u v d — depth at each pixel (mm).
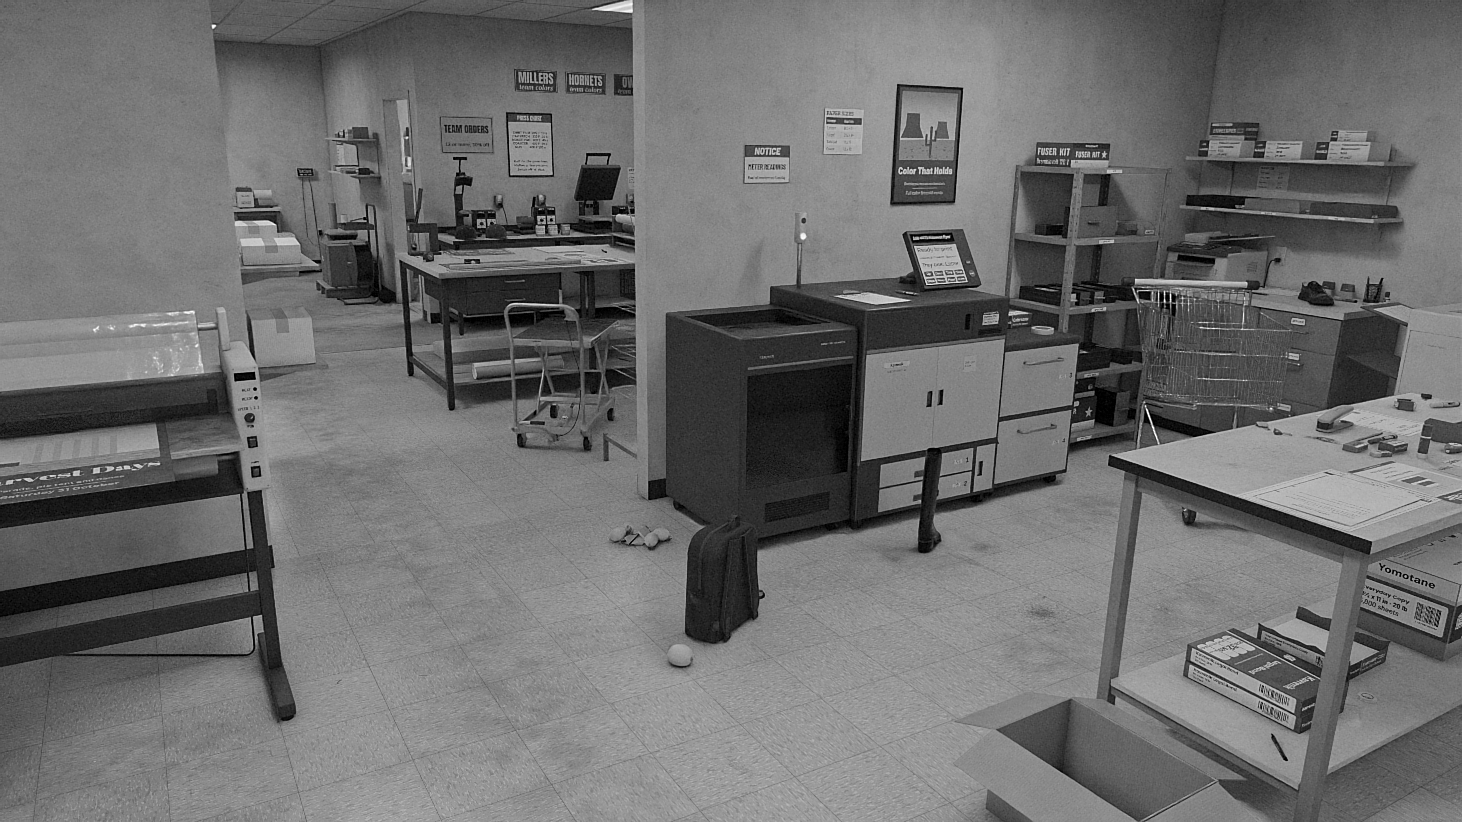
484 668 3405
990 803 2719
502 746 2974
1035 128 5745
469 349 7187
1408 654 3160
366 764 2878
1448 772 2935
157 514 3887
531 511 4830
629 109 10018
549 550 4381
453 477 5285
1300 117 5990
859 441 4500
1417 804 2788
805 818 2684
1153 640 3685
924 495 4365
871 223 5310
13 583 3696
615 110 9947
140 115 3554
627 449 5300
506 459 5593
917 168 5367
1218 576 4244
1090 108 5931
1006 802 2461
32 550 3702
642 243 4703
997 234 5790
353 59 11032
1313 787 2473
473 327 9370
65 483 2369
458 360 7114
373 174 10621
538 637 3622
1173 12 6096
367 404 6664
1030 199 5858
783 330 4265
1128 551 2878
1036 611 3895
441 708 3164
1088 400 5969
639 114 4565
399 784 2792
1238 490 2566
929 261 4796
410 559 4262
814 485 4463
